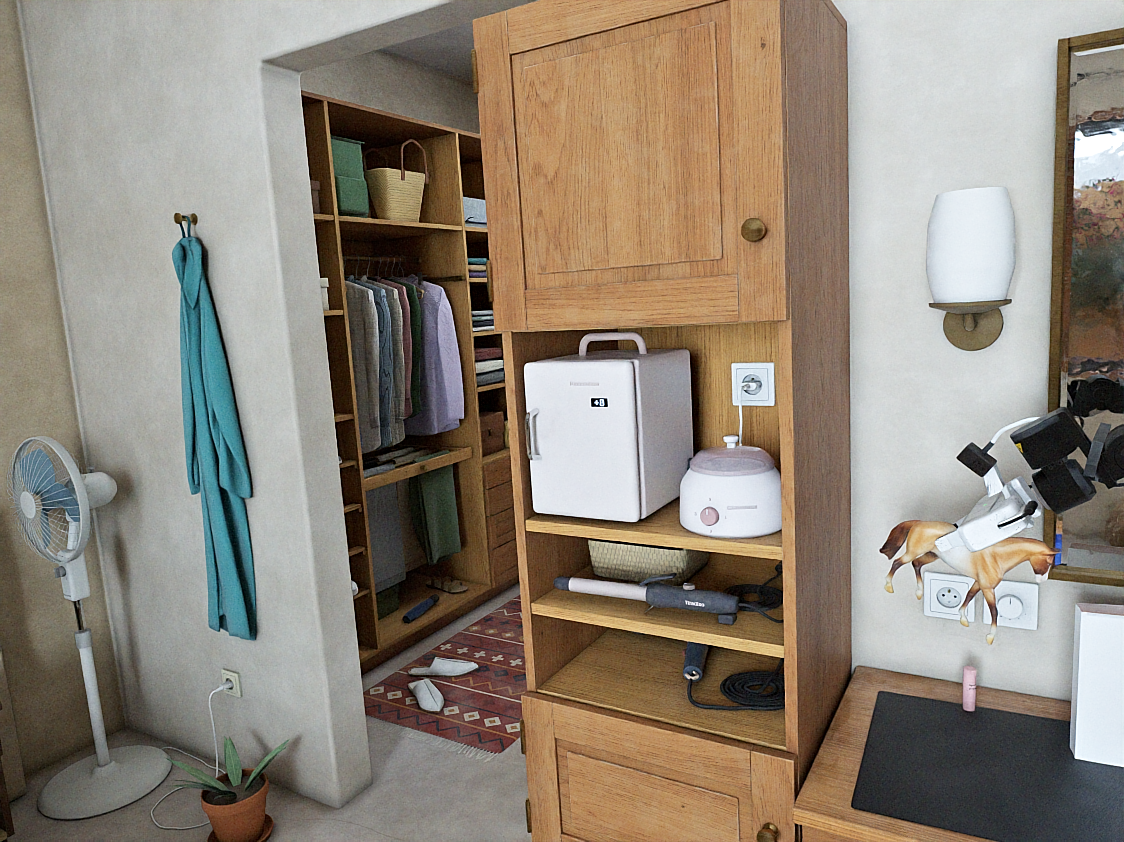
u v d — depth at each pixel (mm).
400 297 3451
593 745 1316
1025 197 1242
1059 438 991
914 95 1299
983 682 1387
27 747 2642
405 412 3563
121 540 2755
